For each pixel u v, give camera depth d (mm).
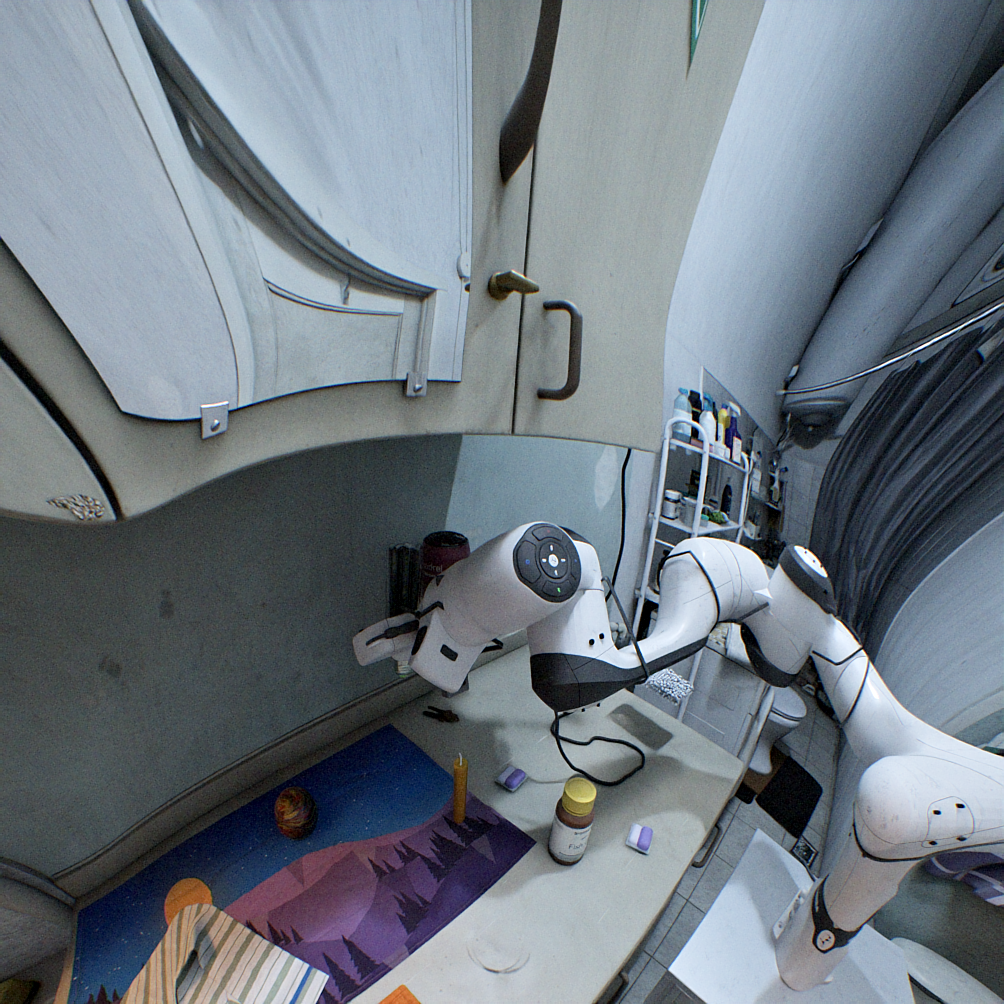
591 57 209
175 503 399
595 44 209
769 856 738
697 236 852
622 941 538
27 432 118
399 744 796
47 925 439
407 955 508
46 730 366
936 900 1051
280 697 683
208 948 458
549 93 196
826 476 2093
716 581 510
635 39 226
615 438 412
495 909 567
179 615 489
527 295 236
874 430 1905
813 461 2551
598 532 1163
